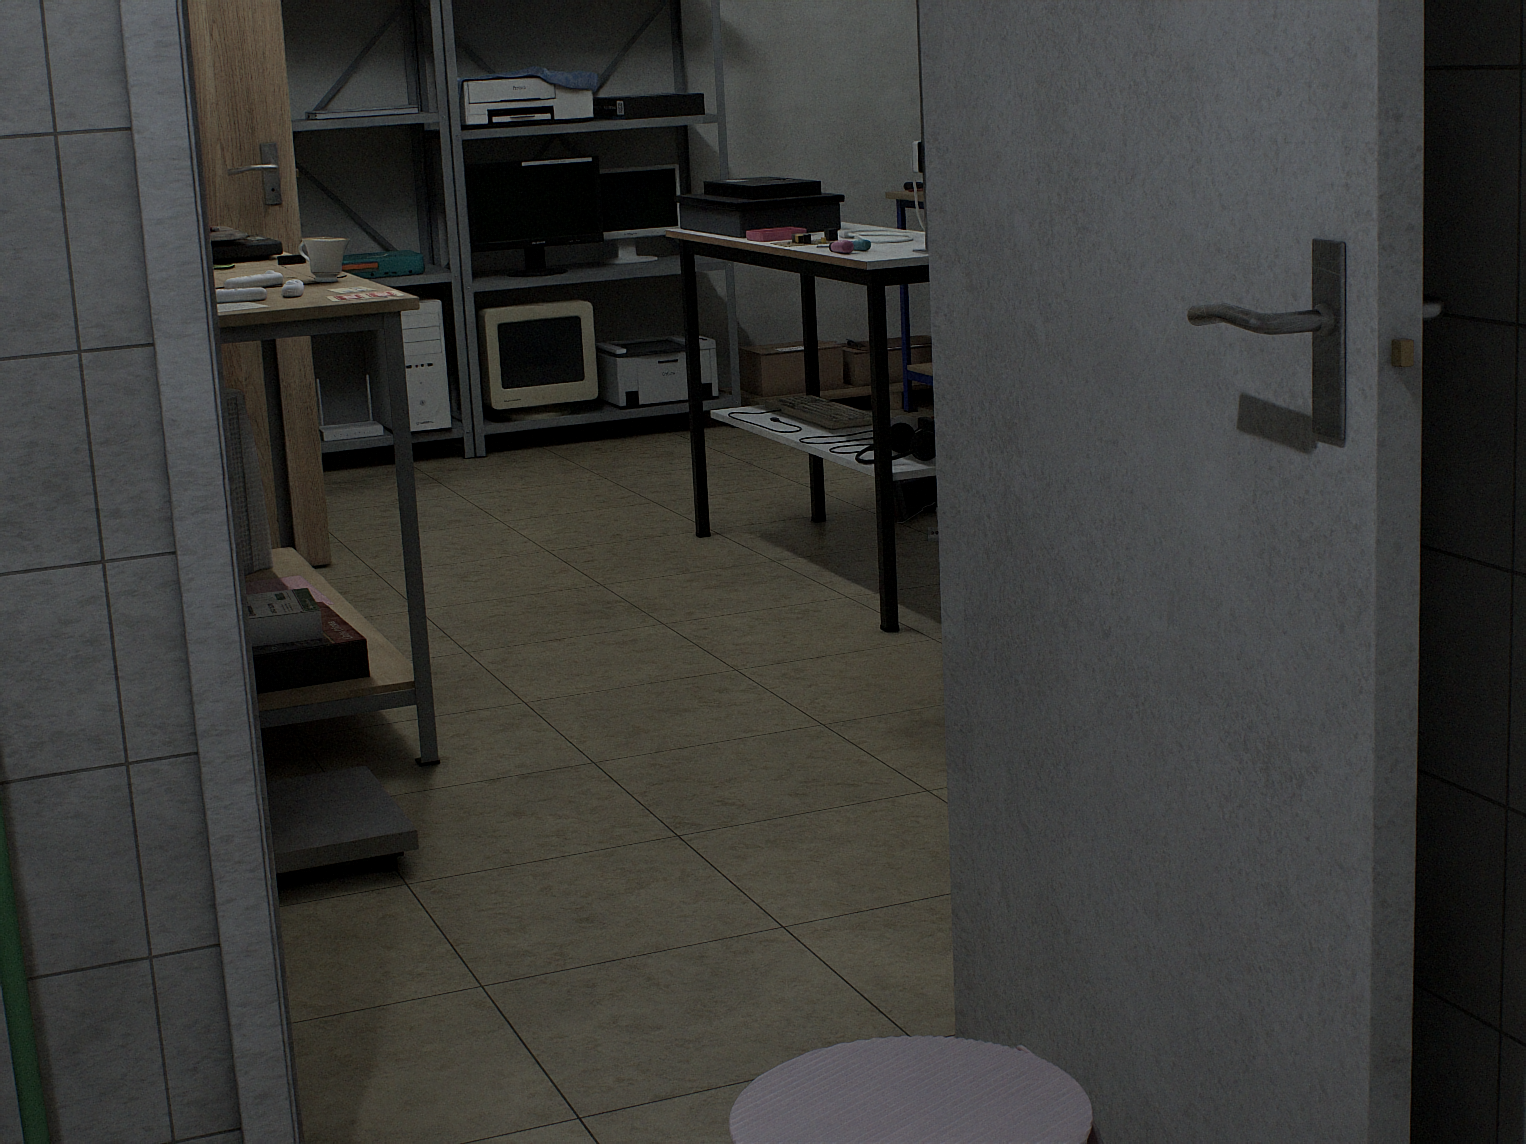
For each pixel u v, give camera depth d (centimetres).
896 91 814.3
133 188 210.2
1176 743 205.3
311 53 735.8
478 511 649.8
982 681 248.1
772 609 518.8
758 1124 196.9
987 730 248.3
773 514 624.2
